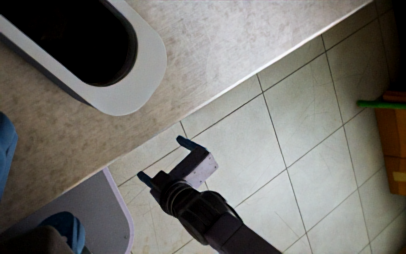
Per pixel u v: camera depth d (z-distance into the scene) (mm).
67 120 416
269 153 1790
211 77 488
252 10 498
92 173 440
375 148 2136
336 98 1926
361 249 2244
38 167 411
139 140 458
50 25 348
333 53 1865
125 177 1486
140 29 369
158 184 872
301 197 1936
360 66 1967
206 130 1614
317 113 1884
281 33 525
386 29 2011
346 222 2134
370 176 2159
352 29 1896
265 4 505
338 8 565
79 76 369
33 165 408
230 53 494
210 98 492
